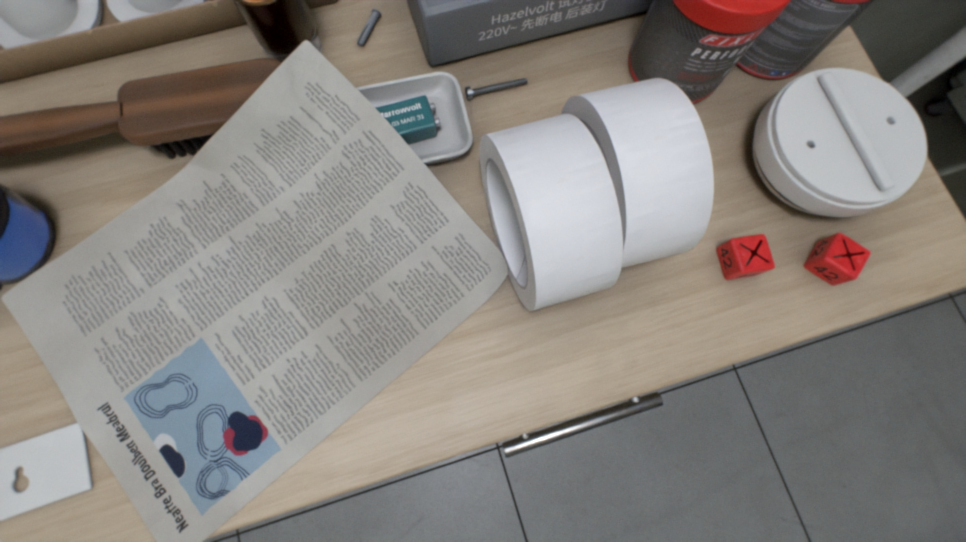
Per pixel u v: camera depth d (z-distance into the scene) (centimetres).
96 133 32.5
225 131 32.9
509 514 107.4
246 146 33.9
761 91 37.5
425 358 32.0
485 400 31.4
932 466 111.2
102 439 30.3
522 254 32.1
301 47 32.4
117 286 32.9
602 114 25.0
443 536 106.2
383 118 33.7
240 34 38.1
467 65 37.7
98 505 29.5
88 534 29.1
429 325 32.5
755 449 111.6
